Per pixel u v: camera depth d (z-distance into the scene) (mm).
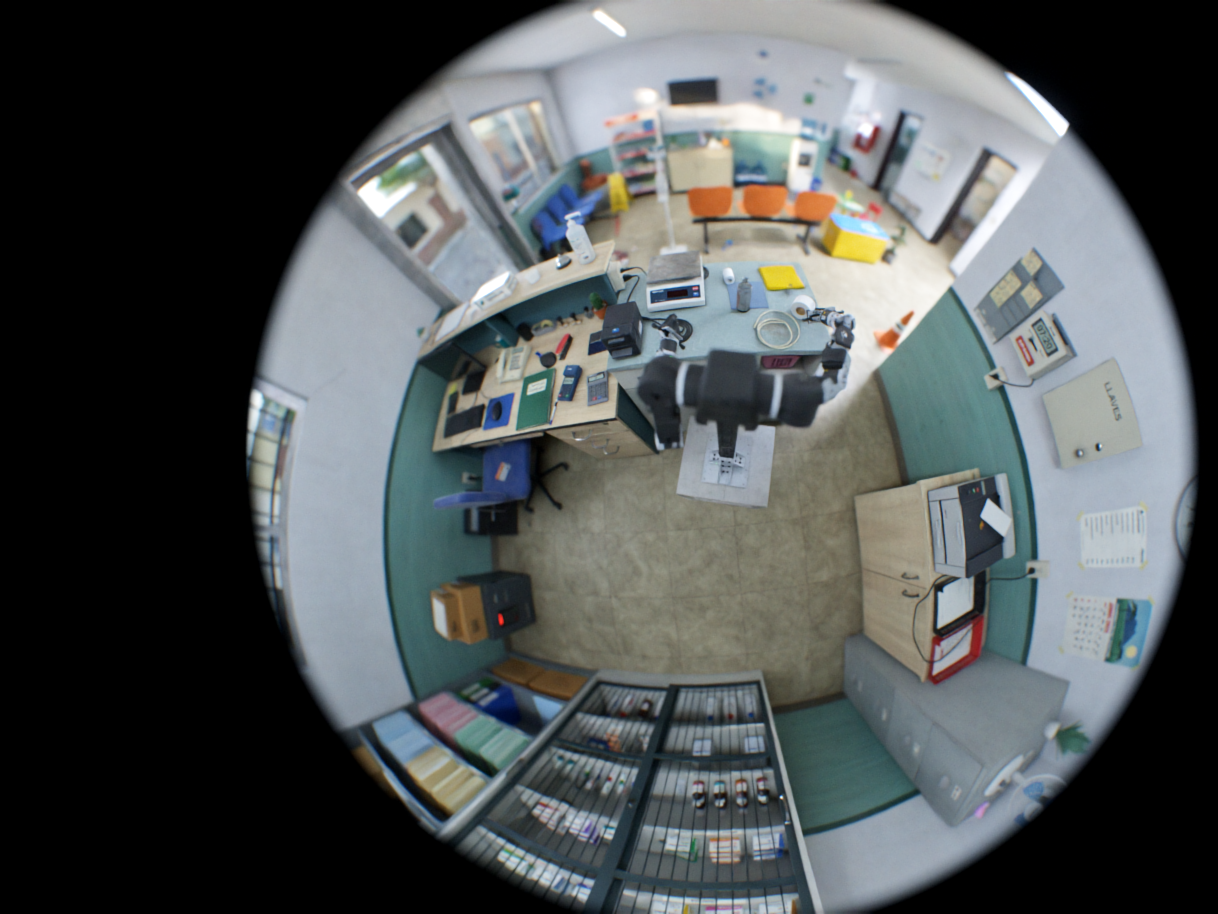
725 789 503
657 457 1698
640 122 1568
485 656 1001
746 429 579
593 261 802
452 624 722
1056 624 299
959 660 654
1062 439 388
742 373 456
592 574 1501
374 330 430
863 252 2108
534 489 1542
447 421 970
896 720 622
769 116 1608
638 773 486
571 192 2044
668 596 1472
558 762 476
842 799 384
